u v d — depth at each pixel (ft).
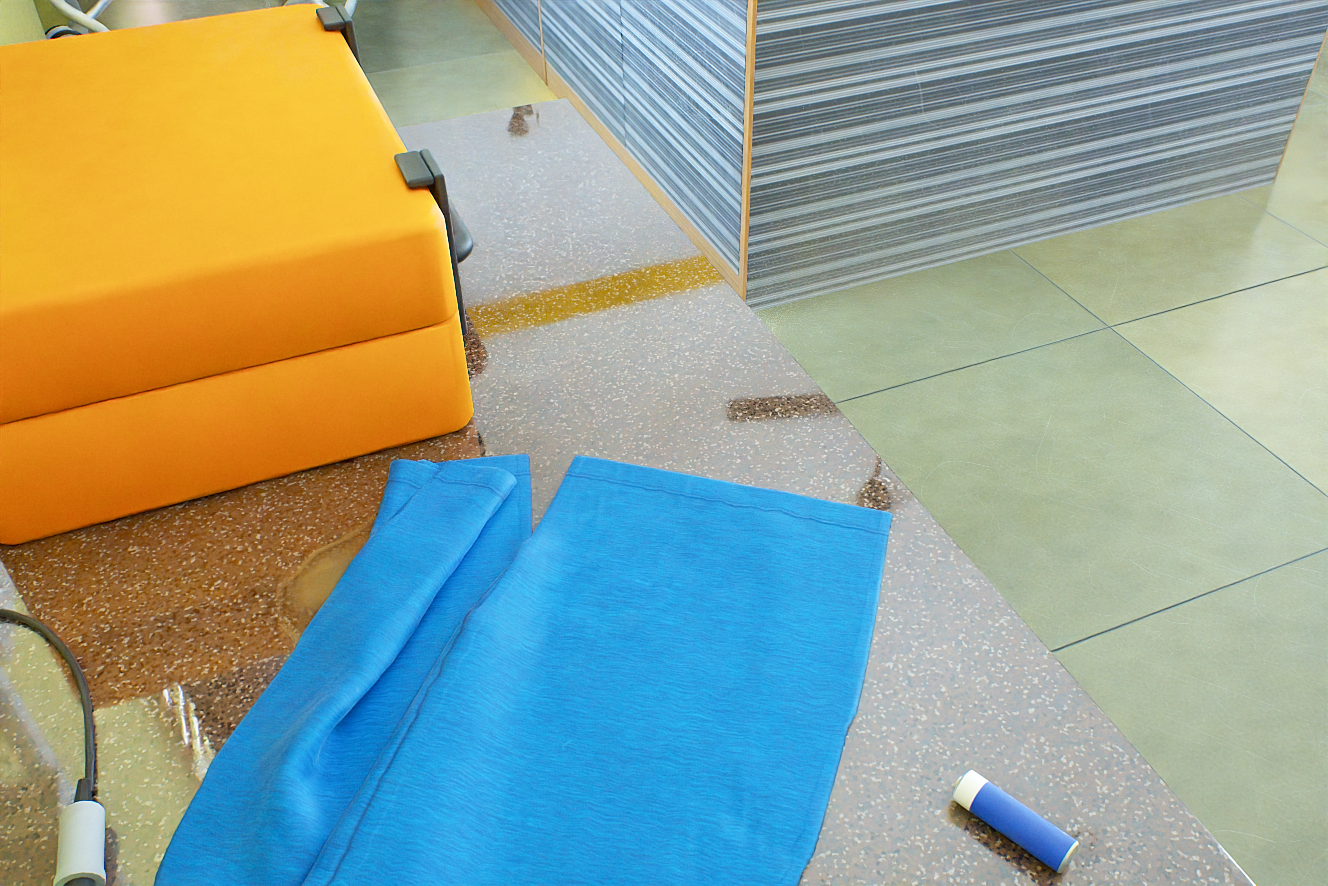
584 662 1.740
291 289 1.865
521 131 3.200
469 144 3.140
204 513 2.015
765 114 6.437
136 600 1.858
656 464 2.102
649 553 1.916
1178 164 7.986
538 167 3.029
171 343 1.839
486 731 1.620
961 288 7.441
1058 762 1.603
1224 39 7.460
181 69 2.408
